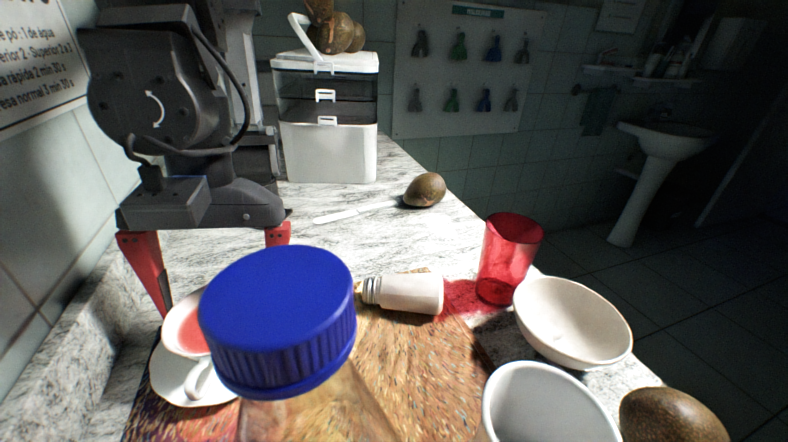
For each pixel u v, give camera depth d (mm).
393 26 1203
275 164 527
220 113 261
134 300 394
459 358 366
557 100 1689
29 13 311
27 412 224
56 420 248
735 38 1796
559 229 2325
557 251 2099
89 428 281
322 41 639
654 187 1962
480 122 1556
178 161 256
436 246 559
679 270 1993
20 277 261
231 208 285
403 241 567
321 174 740
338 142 701
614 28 1580
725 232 2457
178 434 281
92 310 312
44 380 243
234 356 93
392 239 570
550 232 2301
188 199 212
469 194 1803
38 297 276
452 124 1503
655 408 260
